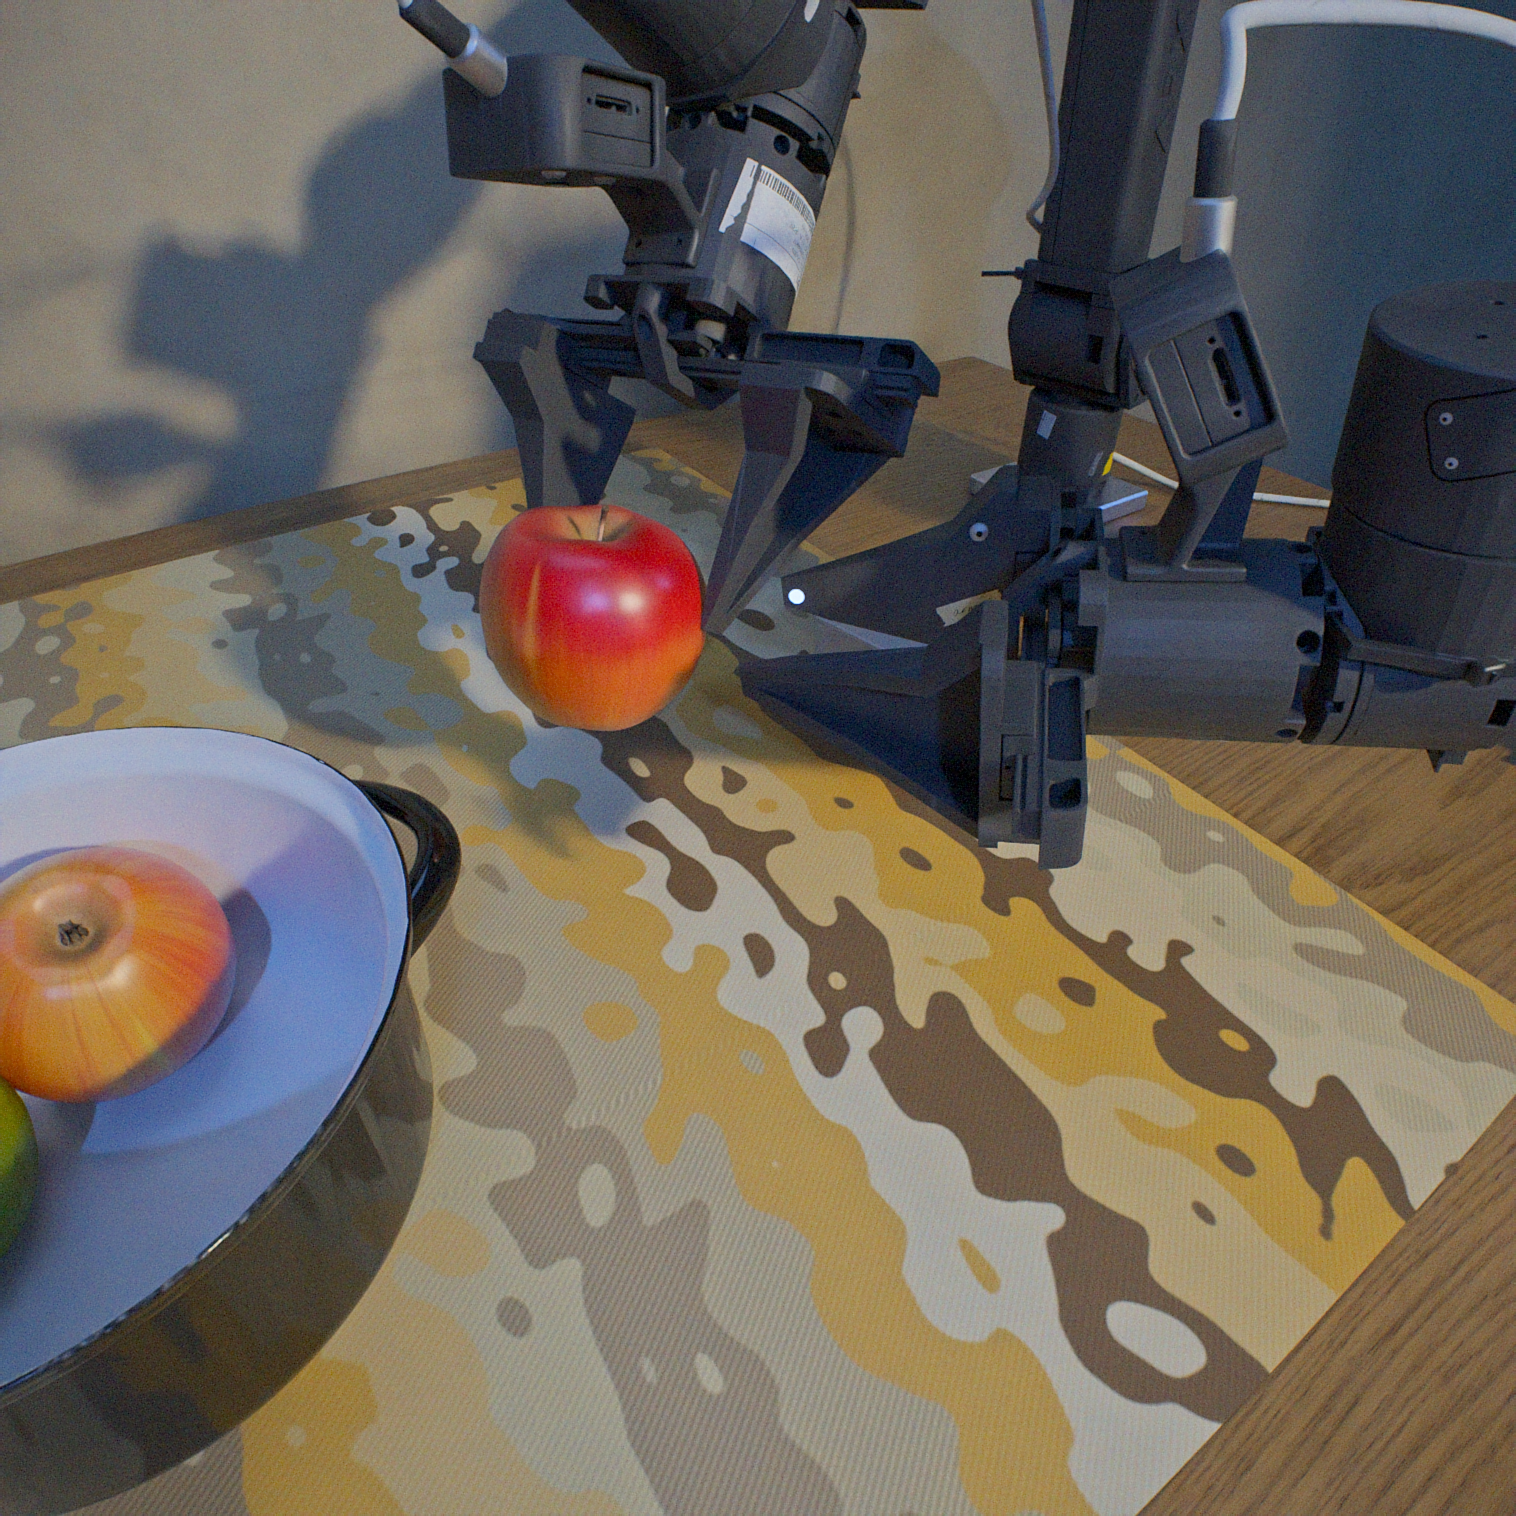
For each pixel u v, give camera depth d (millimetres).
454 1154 276
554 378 330
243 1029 305
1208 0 906
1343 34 1041
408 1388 227
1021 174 896
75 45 484
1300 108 1067
